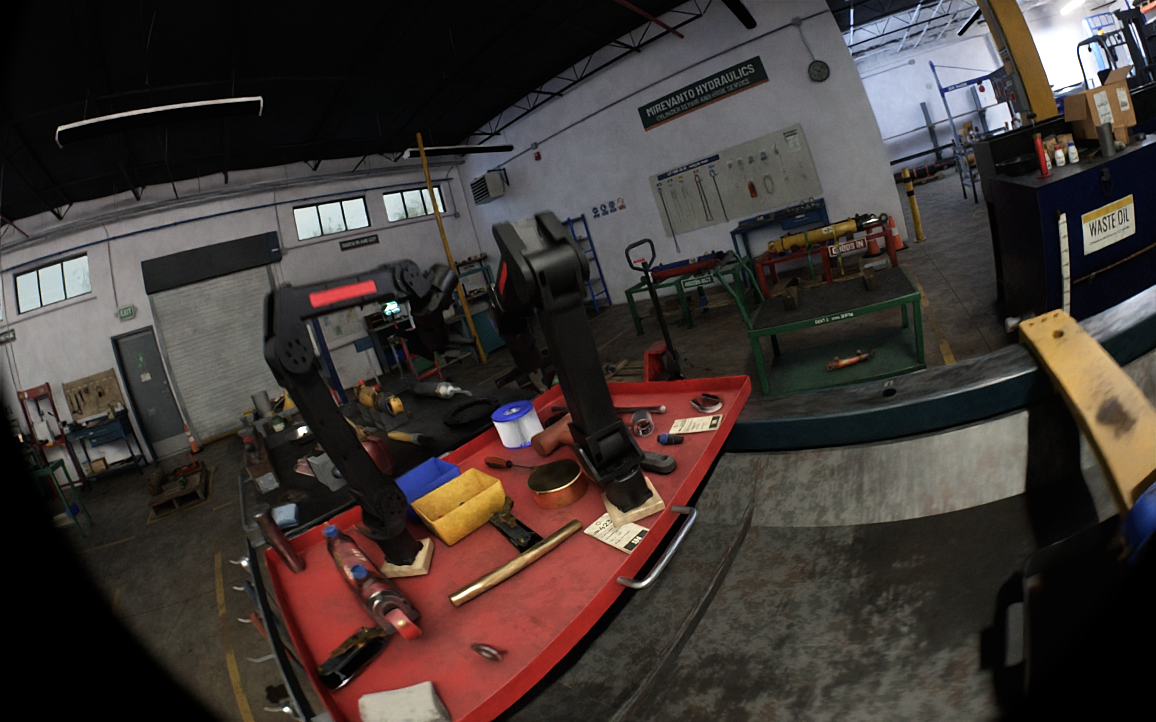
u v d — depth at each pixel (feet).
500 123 27.181
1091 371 0.696
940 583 0.726
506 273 1.899
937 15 24.939
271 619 0.776
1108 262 2.465
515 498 1.954
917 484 1.313
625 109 21.569
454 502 1.888
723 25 17.614
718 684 0.751
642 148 21.436
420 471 2.164
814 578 1.166
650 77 20.376
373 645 0.738
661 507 1.553
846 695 0.453
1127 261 2.146
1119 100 2.331
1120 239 2.256
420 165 26.170
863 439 1.723
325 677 0.455
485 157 28.634
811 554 1.330
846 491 1.559
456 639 0.861
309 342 1.331
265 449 2.453
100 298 7.376
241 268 15.387
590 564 1.293
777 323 6.666
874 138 14.766
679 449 2.085
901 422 1.588
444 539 1.509
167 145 9.905
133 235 9.955
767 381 6.833
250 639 1.578
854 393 1.919
